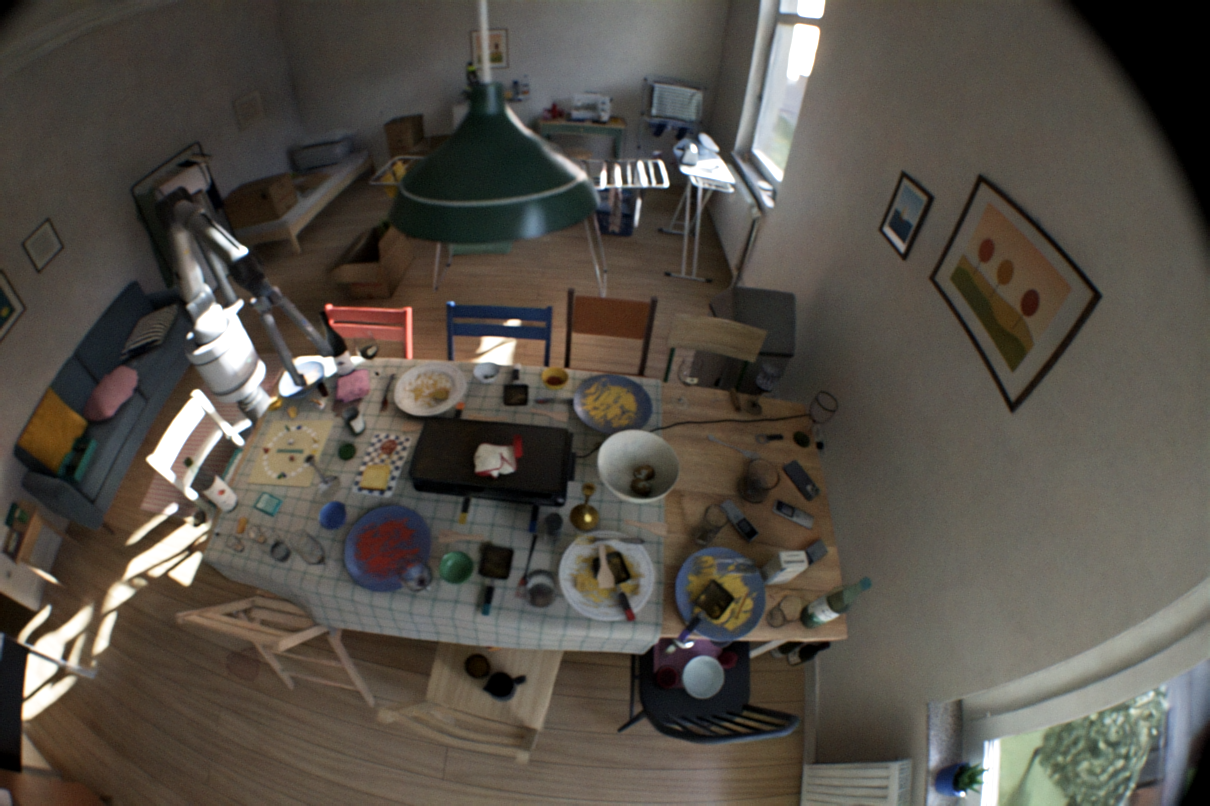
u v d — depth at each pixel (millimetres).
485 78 470
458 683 1334
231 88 2538
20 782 600
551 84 3562
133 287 2220
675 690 1315
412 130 3801
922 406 1149
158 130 1986
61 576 1848
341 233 3763
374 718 1646
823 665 1588
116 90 1319
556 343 2779
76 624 1694
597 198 633
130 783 1273
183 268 1181
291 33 2757
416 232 576
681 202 3030
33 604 1646
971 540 875
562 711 1683
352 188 4459
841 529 1648
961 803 665
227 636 1788
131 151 1825
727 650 1376
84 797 937
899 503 1262
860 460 1546
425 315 2957
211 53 2022
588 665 1785
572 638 1179
